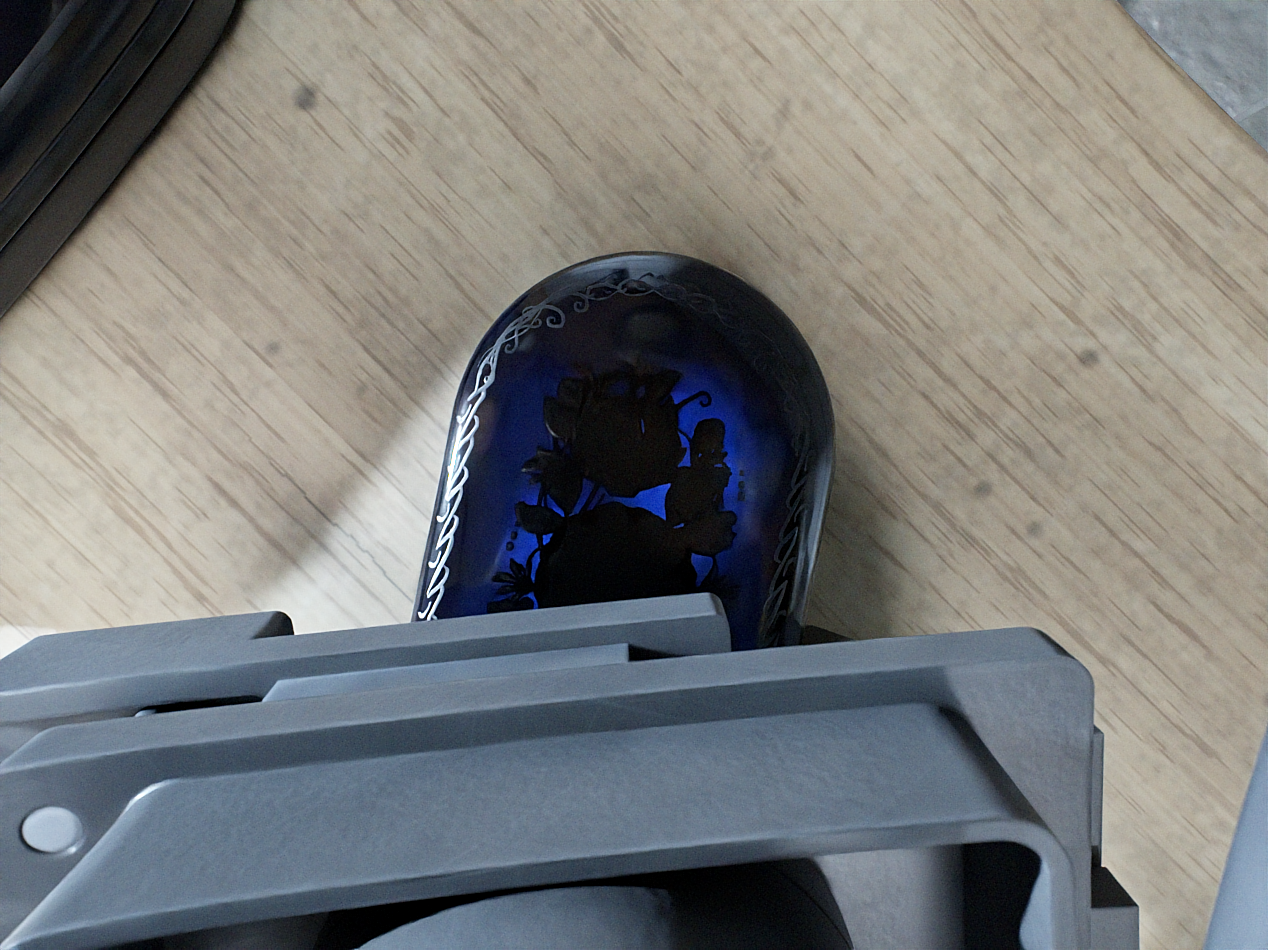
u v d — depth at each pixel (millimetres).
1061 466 174
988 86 173
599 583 142
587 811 76
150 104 162
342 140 170
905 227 173
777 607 145
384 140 171
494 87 171
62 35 145
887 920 94
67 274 169
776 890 79
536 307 144
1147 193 174
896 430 173
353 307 171
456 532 143
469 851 72
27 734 107
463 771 83
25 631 170
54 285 169
